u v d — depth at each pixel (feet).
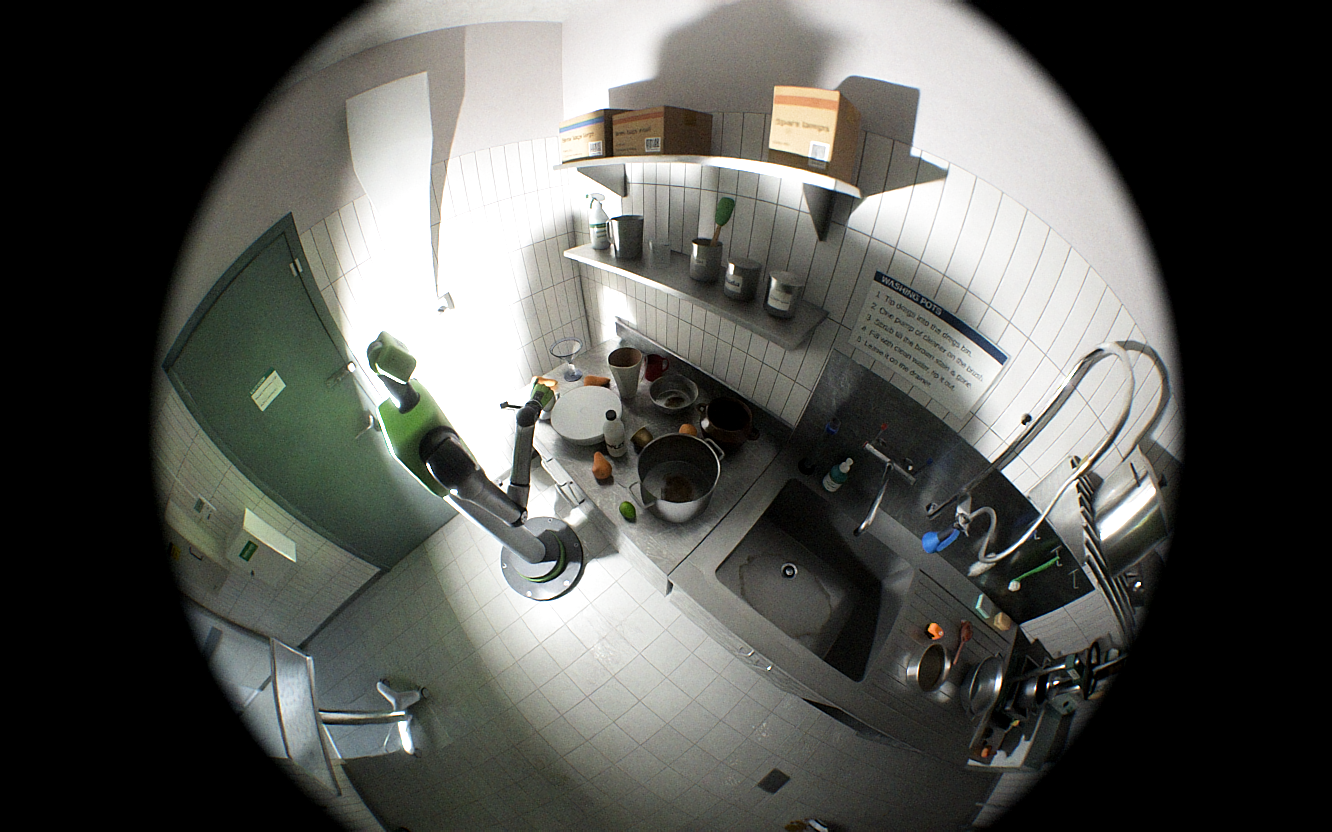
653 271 2.767
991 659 1.253
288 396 1.809
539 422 3.857
